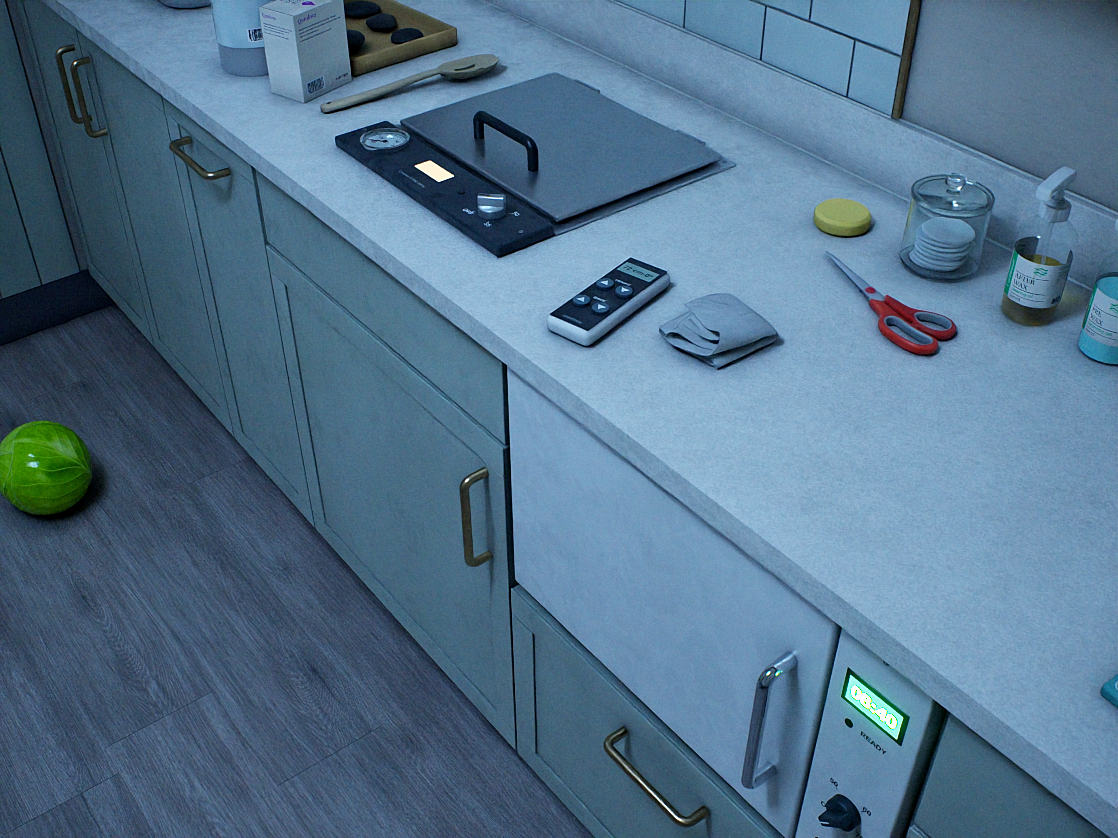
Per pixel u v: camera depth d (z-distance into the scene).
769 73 1.597
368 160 1.555
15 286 2.711
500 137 1.599
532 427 1.305
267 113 1.707
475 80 1.793
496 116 1.652
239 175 1.742
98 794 1.816
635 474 1.171
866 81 1.481
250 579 2.174
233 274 1.942
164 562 2.208
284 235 1.690
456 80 1.793
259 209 1.726
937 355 1.231
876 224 1.446
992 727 0.881
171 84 1.795
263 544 2.245
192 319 2.242
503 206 1.425
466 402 1.425
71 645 2.050
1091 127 1.270
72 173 2.568
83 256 2.790
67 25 2.154
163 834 1.762
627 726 1.411
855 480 1.080
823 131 1.561
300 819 1.783
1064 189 1.198
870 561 1.000
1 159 2.548
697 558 1.140
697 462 1.101
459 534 1.602
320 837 1.760
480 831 1.768
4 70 2.459
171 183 2.010
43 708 1.944
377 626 2.085
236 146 1.662
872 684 1.004
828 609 0.988
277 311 1.828
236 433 2.290
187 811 1.793
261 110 1.715
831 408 1.163
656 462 1.111
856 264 1.373
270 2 1.695
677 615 1.212
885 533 1.026
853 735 1.054
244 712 1.940
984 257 1.385
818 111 1.554
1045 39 1.272
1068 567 0.992
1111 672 0.904
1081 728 0.863
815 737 1.108
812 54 1.534
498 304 1.310
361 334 1.594
